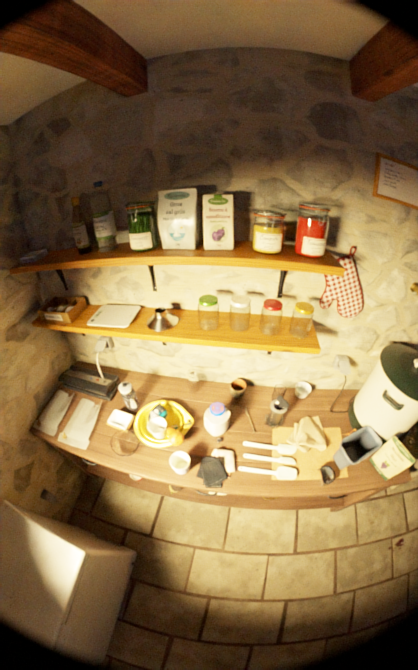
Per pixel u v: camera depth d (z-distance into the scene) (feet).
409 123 1.144
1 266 2.602
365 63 0.731
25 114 1.701
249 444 3.068
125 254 2.379
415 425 3.703
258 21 0.674
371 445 2.474
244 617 1.894
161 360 4.130
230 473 2.728
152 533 3.751
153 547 3.444
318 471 2.521
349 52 0.775
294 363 3.593
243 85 1.470
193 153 2.066
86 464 4.423
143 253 2.346
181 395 3.955
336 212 2.132
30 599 0.796
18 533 1.610
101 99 1.677
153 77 1.493
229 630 1.629
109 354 4.349
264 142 1.856
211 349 3.734
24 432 3.083
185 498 3.954
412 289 2.346
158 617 1.915
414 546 2.055
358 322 2.898
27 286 3.228
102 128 1.935
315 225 1.856
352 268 2.400
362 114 1.328
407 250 2.094
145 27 0.745
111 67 0.962
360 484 2.239
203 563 3.133
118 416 3.496
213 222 2.121
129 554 2.862
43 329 3.724
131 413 3.636
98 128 1.934
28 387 3.317
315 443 2.857
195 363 4.005
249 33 0.877
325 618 1.426
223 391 3.991
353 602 1.543
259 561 3.064
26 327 3.288
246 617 1.888
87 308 3.538
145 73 1.423
